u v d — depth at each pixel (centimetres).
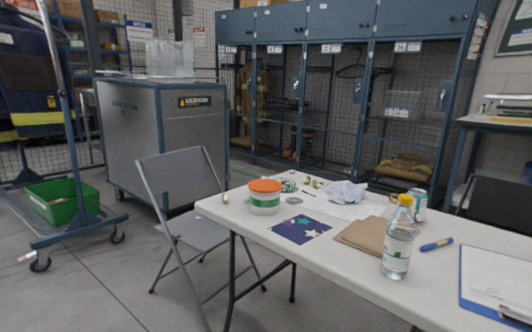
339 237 100.2
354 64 350.7
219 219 114.3
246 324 163.6
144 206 291.9
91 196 221.1
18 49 208.3
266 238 99.9
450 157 297.6
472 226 111.8
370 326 165.4
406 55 325.9
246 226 105.8
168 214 239.0
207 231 161.3
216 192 271.4
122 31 559.2
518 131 226.3
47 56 219.0
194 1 517.6
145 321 164.0
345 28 301.4
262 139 449.7
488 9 262.3
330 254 91.5
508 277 84.7
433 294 77.3
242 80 443.6
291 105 391.1
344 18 300.1
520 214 141.8
